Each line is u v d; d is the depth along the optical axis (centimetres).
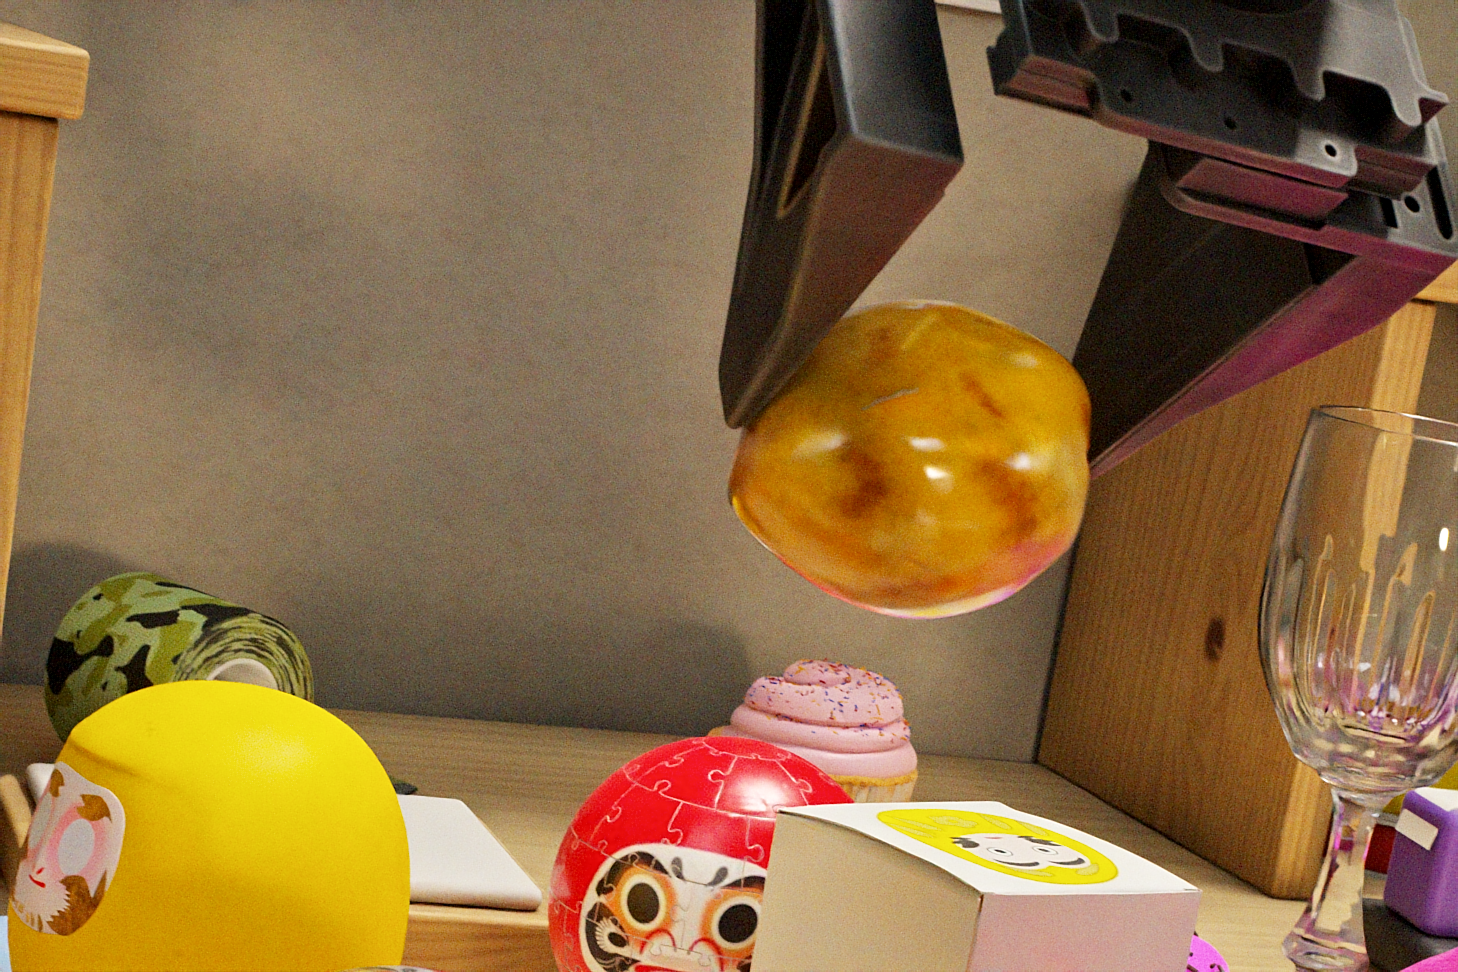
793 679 98.5
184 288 104.0
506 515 109.8
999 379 57.3
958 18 110.8
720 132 108.9
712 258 109.9
